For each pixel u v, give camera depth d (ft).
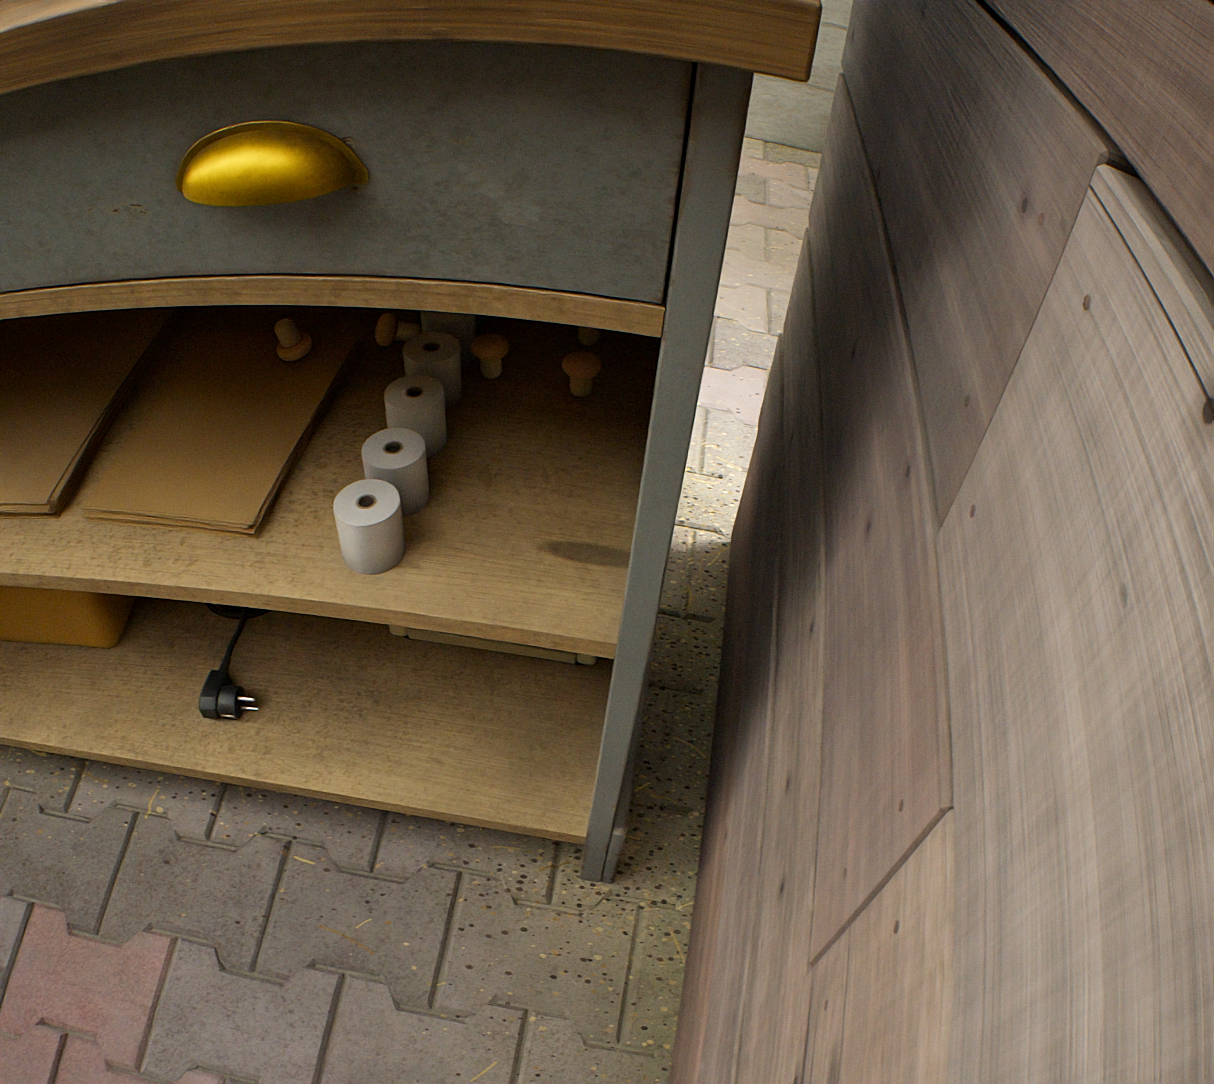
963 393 1.109
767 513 2.972
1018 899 0.804
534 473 2.569
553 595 2.387
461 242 1.345
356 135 1.167
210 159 1.170
